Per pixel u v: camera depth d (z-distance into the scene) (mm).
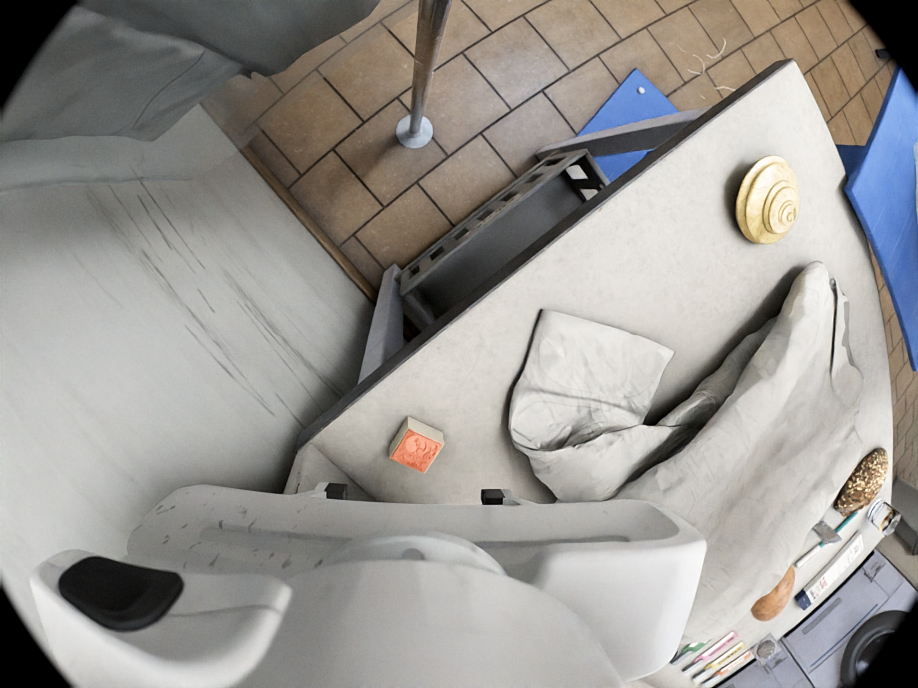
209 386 348
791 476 407
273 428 395
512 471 373
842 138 1157
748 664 2017
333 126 1022
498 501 211
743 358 356
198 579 71
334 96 996
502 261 951
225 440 323
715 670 599
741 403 294
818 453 409
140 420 251
